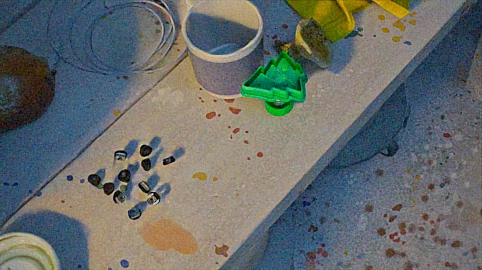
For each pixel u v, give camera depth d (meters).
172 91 0.835
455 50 1.619
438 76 1.587
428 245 1.392
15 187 0.787
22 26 0.903
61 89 0.849
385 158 1.493
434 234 1.403
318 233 1.422
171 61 0.852
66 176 0.789
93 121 0.823
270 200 0.756
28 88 0.796
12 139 0.819
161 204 0.763
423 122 1.531
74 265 0.735
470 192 1.442
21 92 0.792
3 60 0.797
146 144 0.802
